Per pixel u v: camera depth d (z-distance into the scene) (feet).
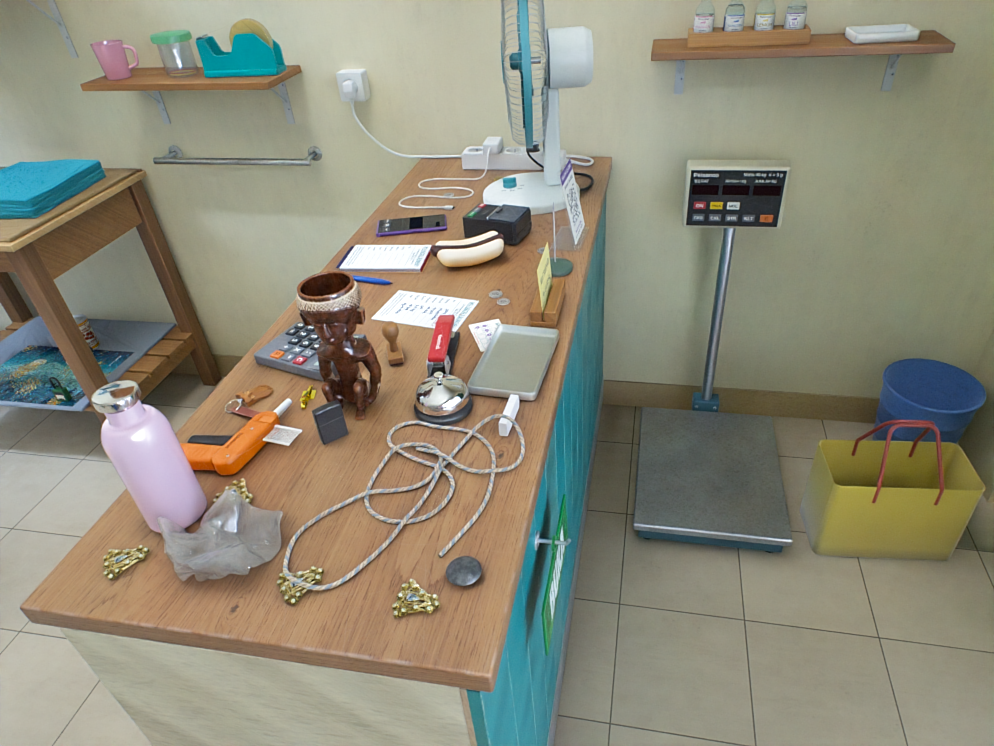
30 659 5.445
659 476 6.251
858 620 5.286
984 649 5.042
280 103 6.245
